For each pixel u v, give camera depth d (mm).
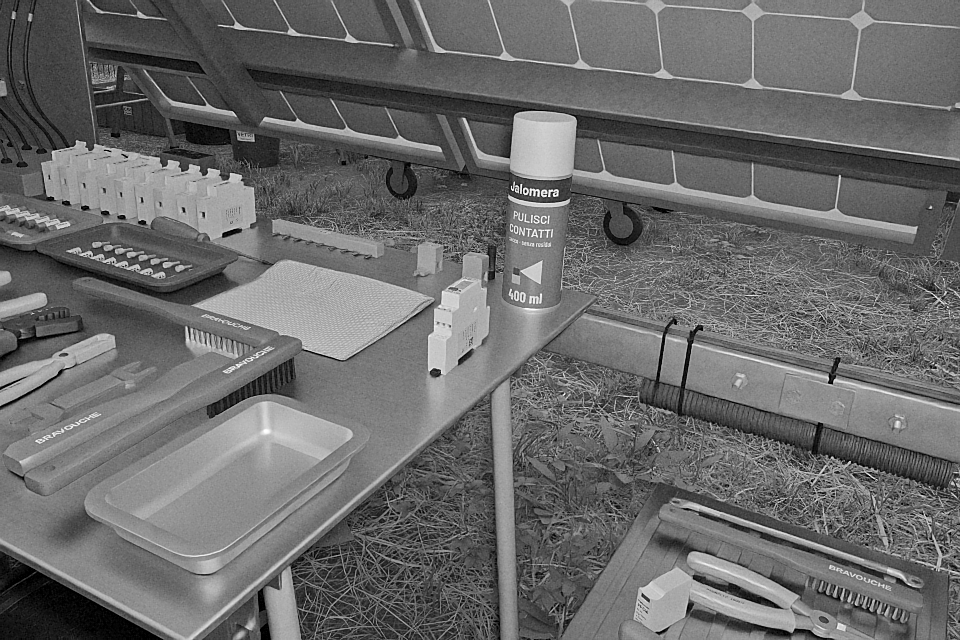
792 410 906
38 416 644
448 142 1926
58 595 1085
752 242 3449
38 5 1323
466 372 750
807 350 2506
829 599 798
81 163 1144
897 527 1731
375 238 3244
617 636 742
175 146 4402
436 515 1693
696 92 1430
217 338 765
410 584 1476
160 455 555
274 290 889
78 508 548
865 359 2434
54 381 700
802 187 1621
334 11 1752
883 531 1662
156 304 795
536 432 1836
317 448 614
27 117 1428
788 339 2521
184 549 472
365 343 787
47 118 1312
